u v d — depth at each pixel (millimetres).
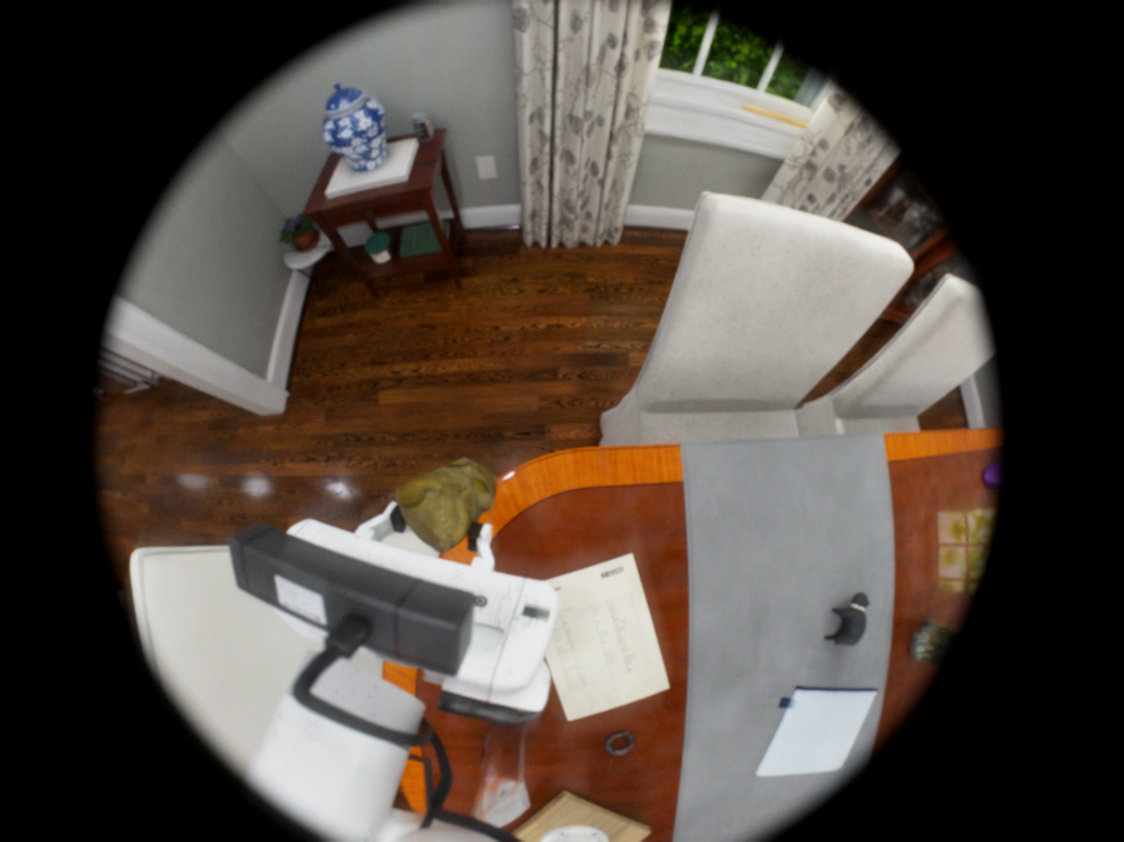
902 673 443
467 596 137
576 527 519
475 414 1337
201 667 318
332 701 121
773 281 464
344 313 1432
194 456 1294
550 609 201
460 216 1341
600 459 539
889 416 828
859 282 438
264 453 1301
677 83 807
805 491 527
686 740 443
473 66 735
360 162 802
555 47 650
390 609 119
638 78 709
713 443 544
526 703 163
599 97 790
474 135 1013
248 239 1001
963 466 535
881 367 662
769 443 544
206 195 727
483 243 1500
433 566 216
